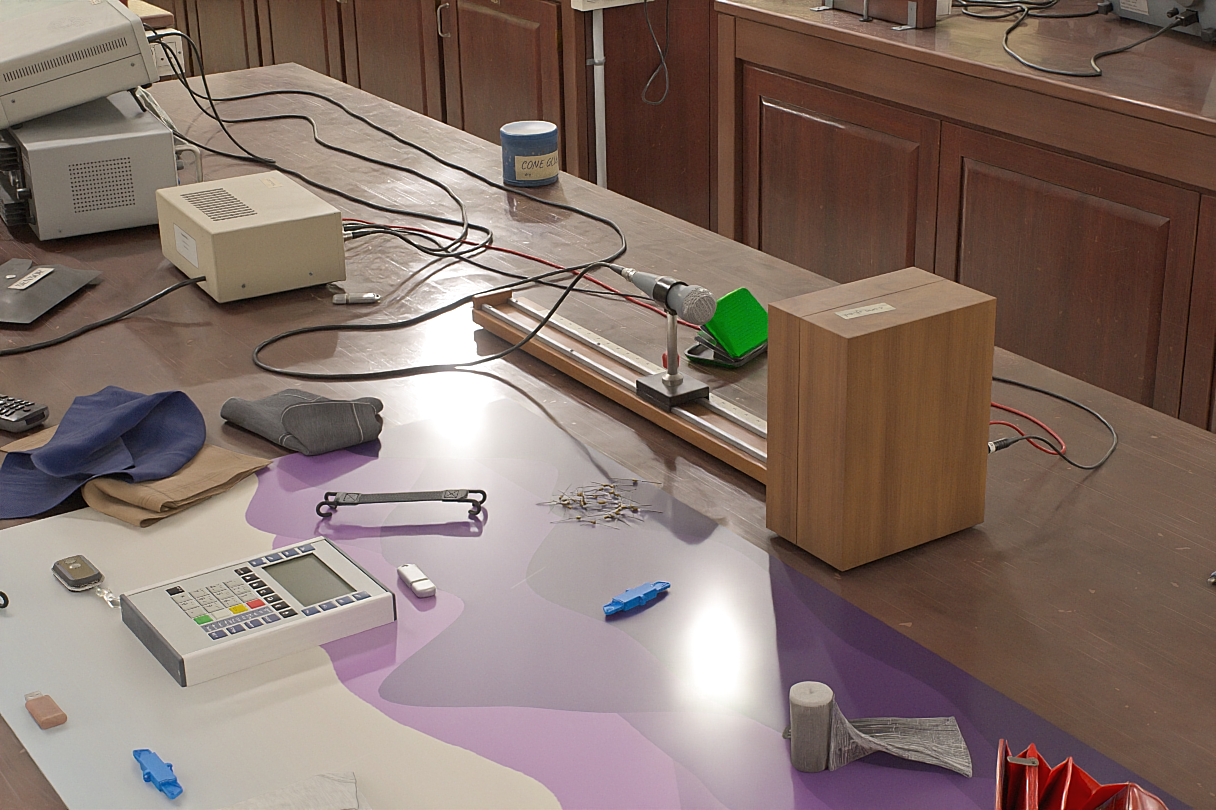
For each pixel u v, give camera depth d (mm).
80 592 1713
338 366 2216
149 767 1435
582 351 2178
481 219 2734
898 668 1558
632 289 2441
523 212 2761
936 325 1678
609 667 1570
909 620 1636
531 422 2045
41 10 3023
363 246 2631
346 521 1833
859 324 1655
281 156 3075
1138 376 3450
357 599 1635
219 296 2397
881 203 3935
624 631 1625
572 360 2153
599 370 2113
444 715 1508
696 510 1843
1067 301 3555
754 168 4274
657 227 2680
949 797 1390
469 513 1841
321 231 2434
